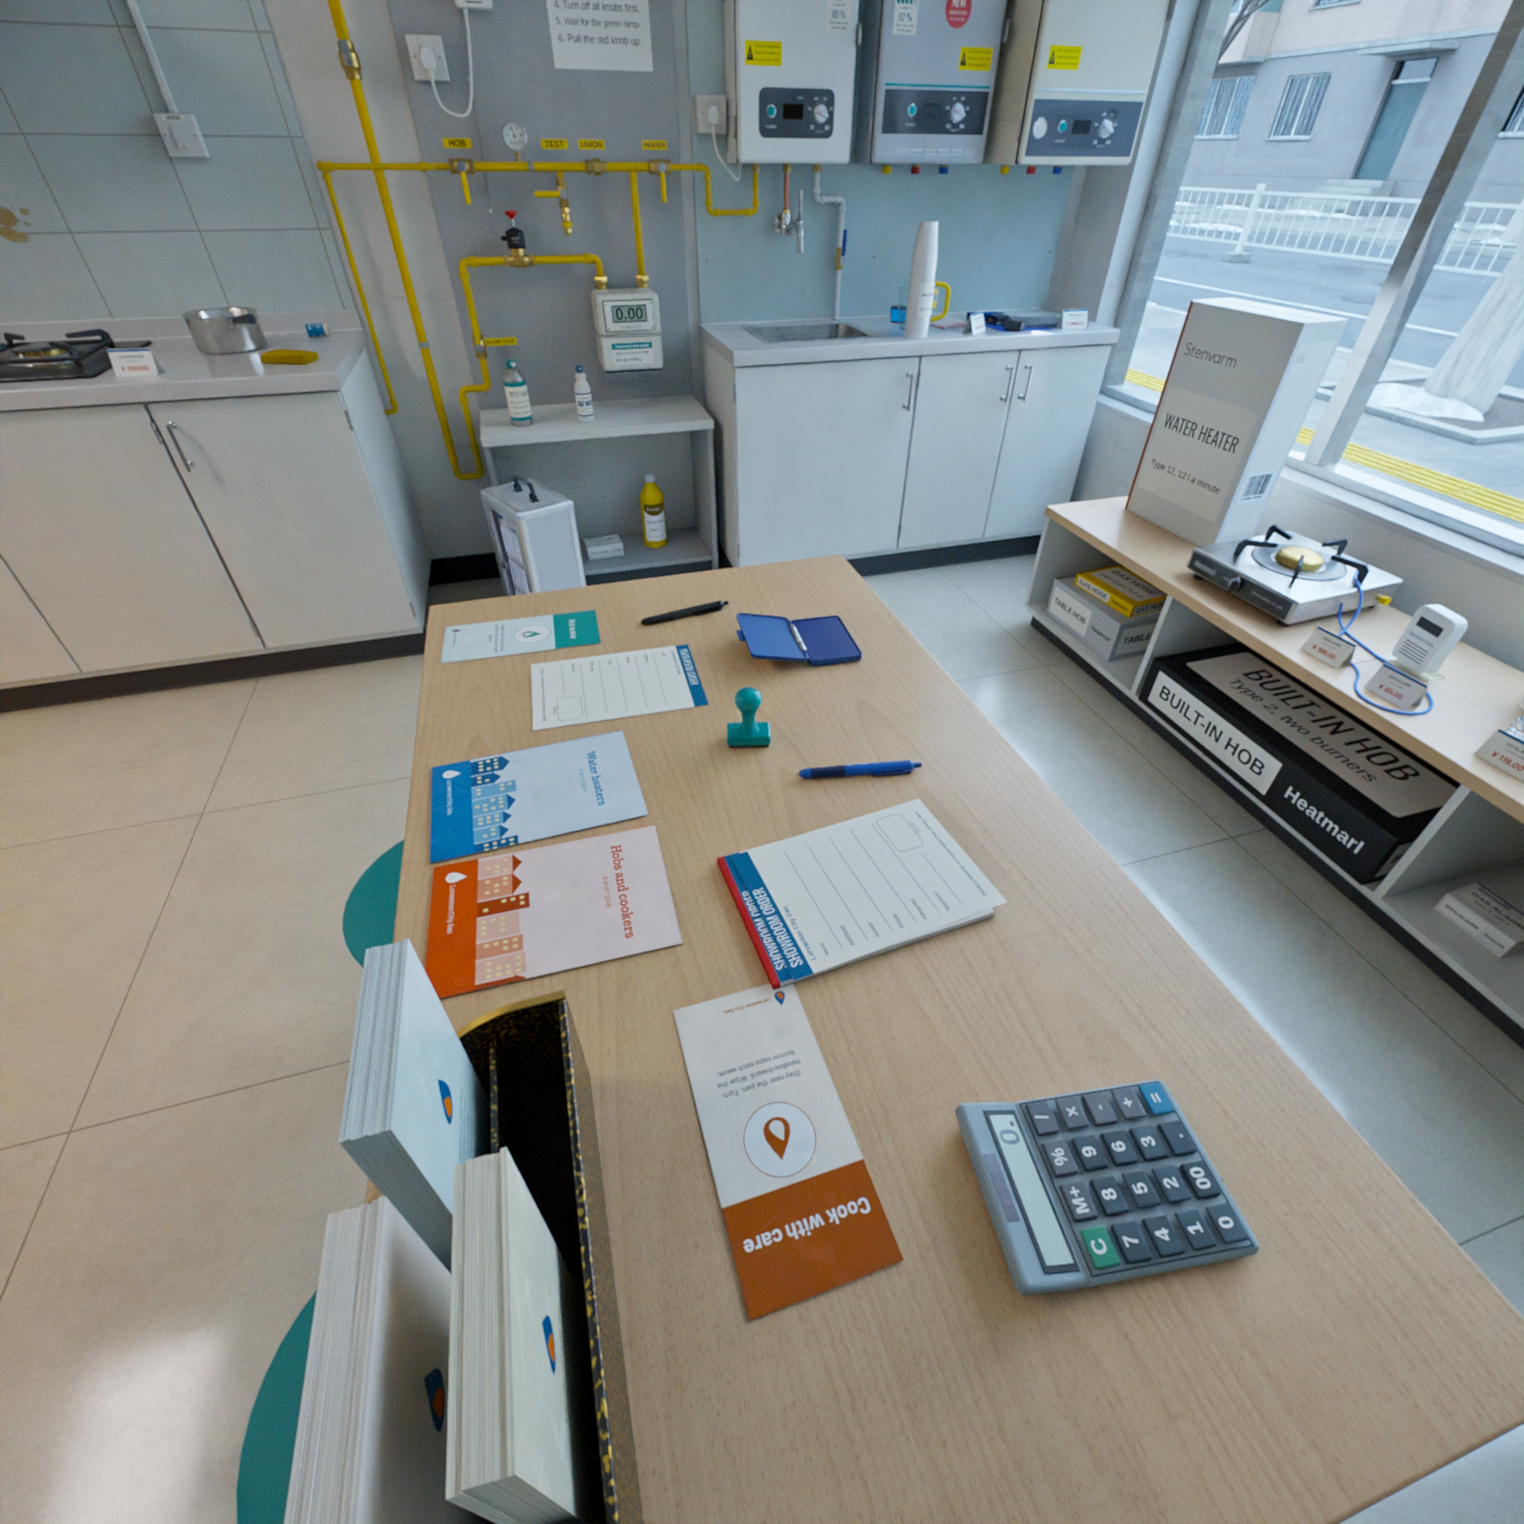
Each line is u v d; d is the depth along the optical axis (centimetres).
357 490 199.9
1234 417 189.7
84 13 173.2
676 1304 43.4
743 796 77.6
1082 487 287.6
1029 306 278.3
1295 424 186.7
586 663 97.3
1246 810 184.8
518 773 79.8
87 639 202.9
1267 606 172.8
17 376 172.7
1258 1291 44.0
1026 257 267.1
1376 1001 143.5
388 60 192.6
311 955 150.3
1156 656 203.5
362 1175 118.1
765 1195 47.8
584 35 198.9
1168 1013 58.3
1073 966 61.6
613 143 214.3
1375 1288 44.2
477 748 83.5
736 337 233.2
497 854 71.0
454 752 83.0
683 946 62.9
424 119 199.8
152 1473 91.5
